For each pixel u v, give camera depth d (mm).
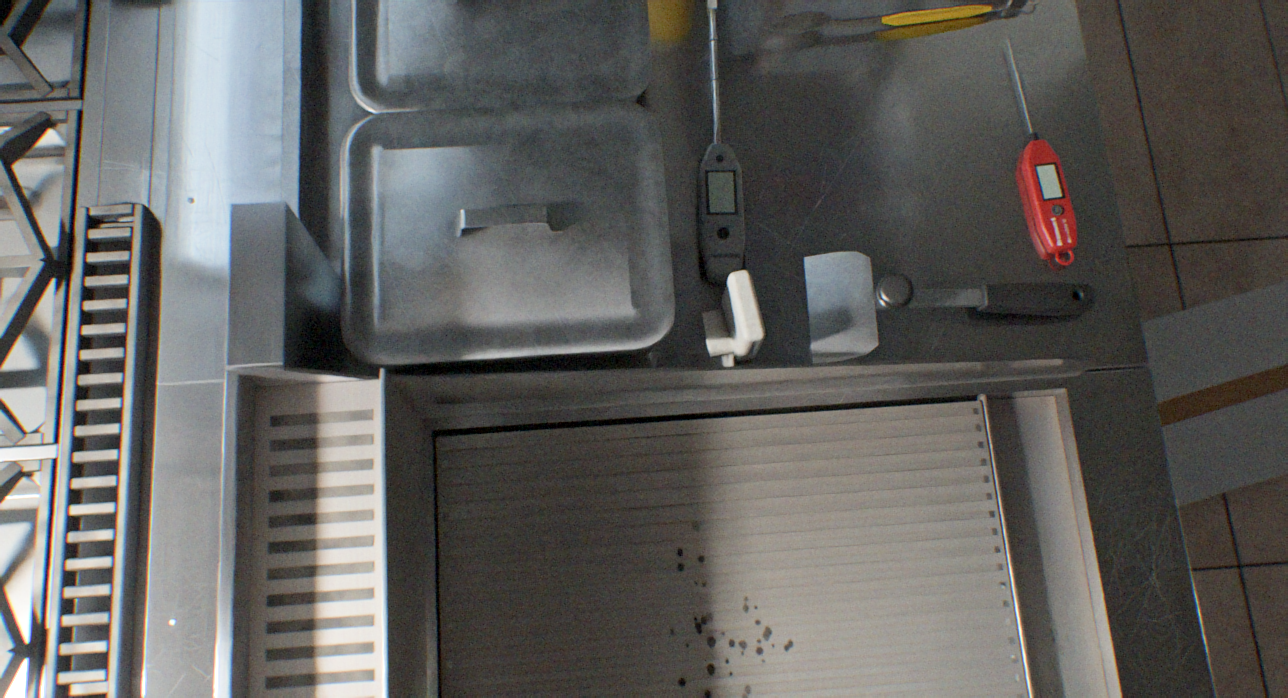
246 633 914
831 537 1130
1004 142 1248
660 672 1089
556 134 1123
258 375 945
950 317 1190
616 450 1144
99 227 1204
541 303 1071
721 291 1190
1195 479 1762
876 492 1144
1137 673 1094
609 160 1115
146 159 1245
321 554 942
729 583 1114
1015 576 1146
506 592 1106
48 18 1356
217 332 1177
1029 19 1293
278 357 940
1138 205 2219
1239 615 2004
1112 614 1109
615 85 1178
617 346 1062
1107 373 1178
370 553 943
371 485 958
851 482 1146
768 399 1159
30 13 1264
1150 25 2333
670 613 1101
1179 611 1112
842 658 1098
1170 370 1811
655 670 1085
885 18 1264
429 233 1088
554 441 1145
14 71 1335
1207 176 2241
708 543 1125
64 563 1096
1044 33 1288
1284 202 2230
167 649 1088
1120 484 1146
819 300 1183
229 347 941
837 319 1170
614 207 1101
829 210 1220
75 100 1262
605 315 1073
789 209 1219
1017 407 1196
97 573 1163
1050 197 1210
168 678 1081
